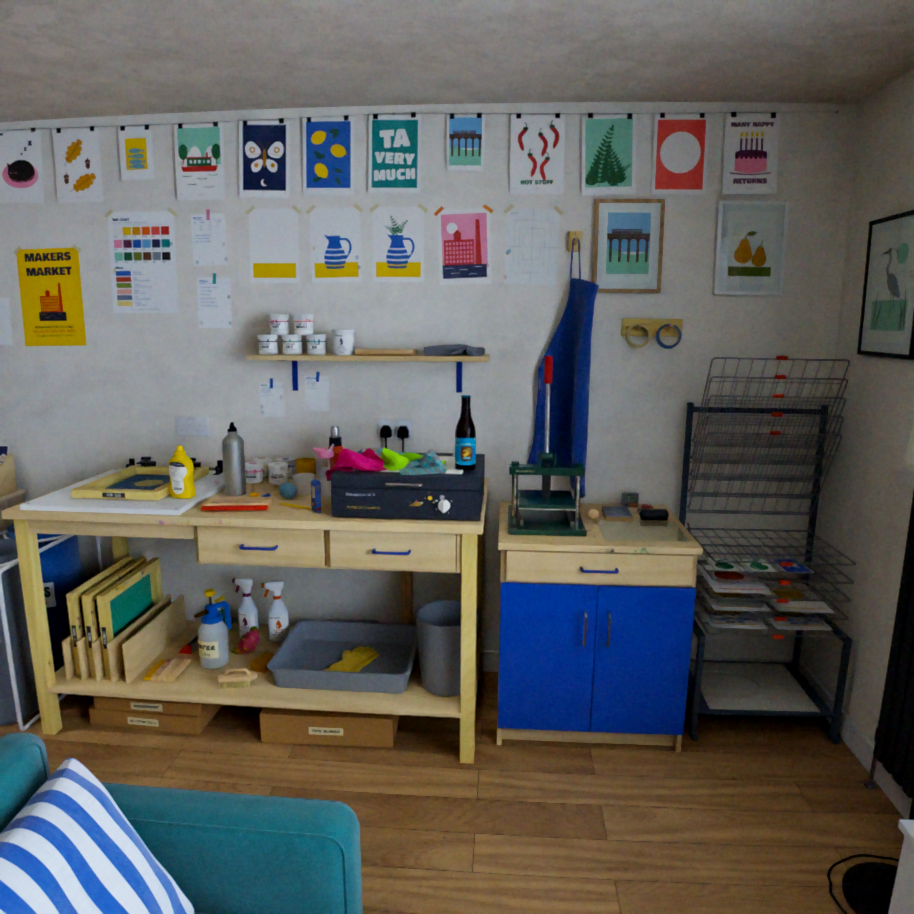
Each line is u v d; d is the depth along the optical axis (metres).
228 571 3.137
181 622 3.023
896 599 2.271
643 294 2.763
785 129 2.601
